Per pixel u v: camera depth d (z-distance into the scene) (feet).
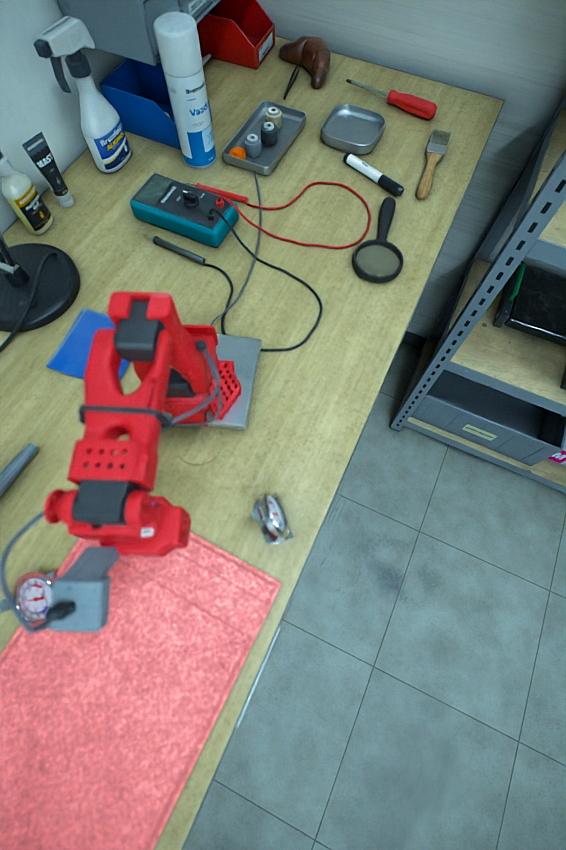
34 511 1.731
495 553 4.539
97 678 1.497
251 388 1.906
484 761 3.828
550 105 2.805
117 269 2.229
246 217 2.386
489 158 3.240
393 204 2.365
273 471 1.809
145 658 1.523
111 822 1.344
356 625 4.250
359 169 2.512
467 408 4.826
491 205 3.541
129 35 2.081
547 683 4.073
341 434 1.879
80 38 2.008
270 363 2.017
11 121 2.136
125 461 0.903
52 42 1.896
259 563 1.662
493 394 4.900
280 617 1.588
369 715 3.954
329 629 4.233
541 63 2.646
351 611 4.300
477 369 3.517
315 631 4.224
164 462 1.819
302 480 1.795
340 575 4.433
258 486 1.783
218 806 3.681
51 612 0.893
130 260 2.254
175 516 1.123
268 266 2.249
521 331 3.617
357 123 2.679
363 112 2.685
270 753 3.832
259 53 2.886
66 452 1.831
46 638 1.545
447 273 4.332
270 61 2.973
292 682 4.051
